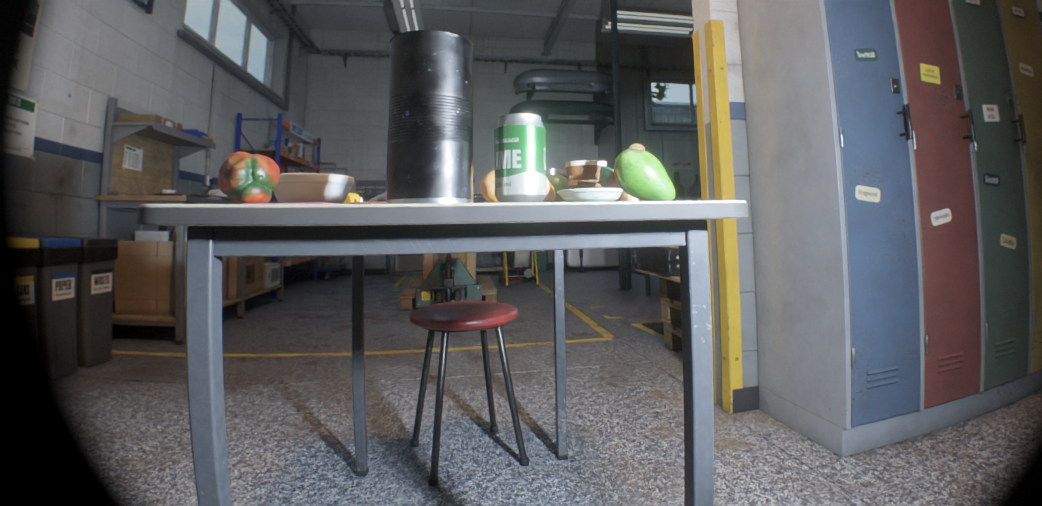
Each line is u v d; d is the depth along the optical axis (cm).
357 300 132.4
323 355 253.5
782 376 158.6
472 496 118.4
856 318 132.8
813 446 137.8
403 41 54.5
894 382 133.4
